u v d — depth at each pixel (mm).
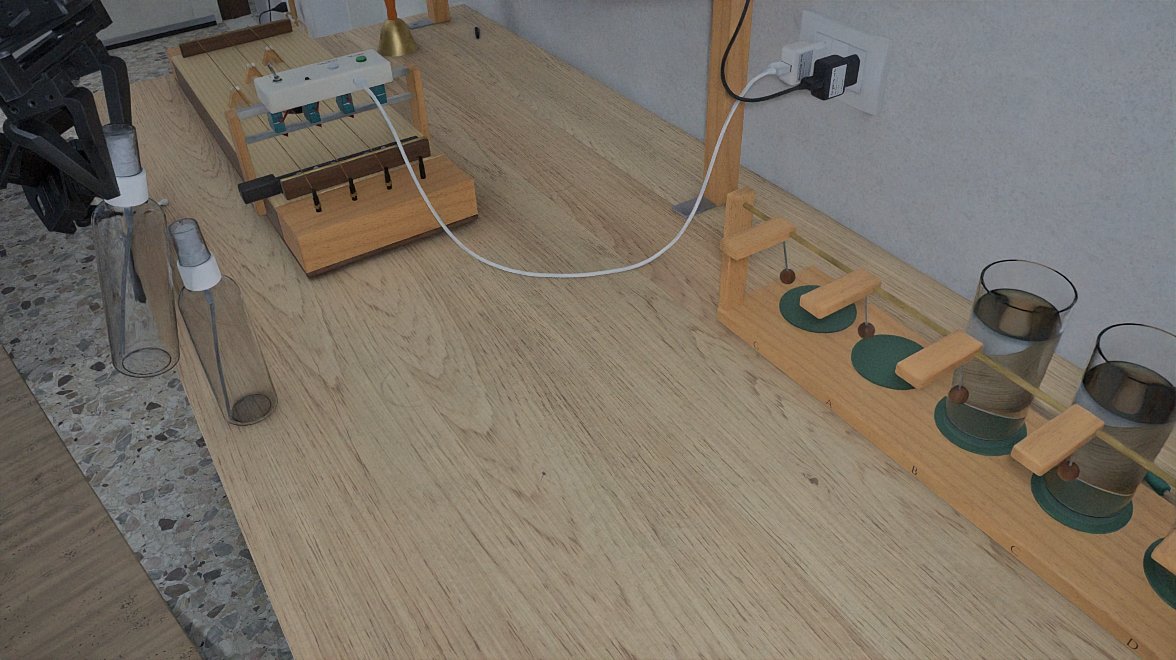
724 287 795
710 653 555
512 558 618
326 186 934
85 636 701
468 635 571
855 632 563
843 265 665
